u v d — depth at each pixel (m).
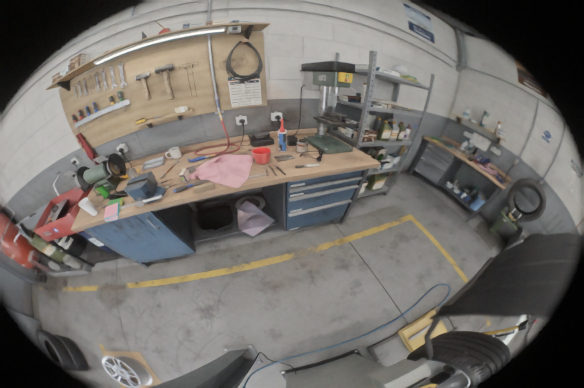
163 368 0.579
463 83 0.978
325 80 0.797
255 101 1.081
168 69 0.613
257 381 0.610
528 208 0.894
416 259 1.391
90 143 0.811
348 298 1.183
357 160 1.084
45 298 0.642
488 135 1.197
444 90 1.204
